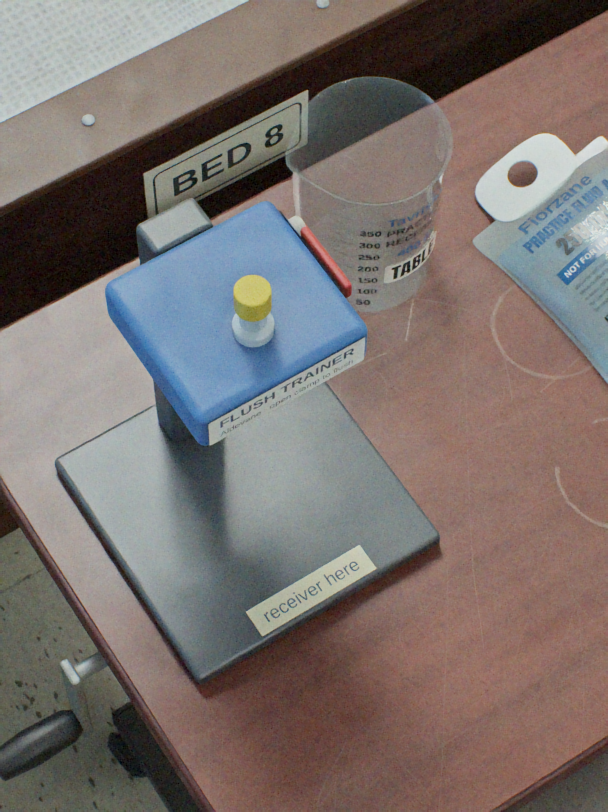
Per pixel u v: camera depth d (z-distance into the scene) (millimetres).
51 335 1119
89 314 1126
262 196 1166
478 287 1138
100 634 1034
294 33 1176
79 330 1121
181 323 890
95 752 1805
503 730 1010
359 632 1035
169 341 886
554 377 1110
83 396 1101
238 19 1181
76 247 1205
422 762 1002
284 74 1188
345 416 1083
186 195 1227
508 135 1189
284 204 1164
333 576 1037
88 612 1039
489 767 1001
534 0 1287
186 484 1062
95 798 1784
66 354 1114
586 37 1225
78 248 1207
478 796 994
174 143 1179
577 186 1142
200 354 883
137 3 1341
